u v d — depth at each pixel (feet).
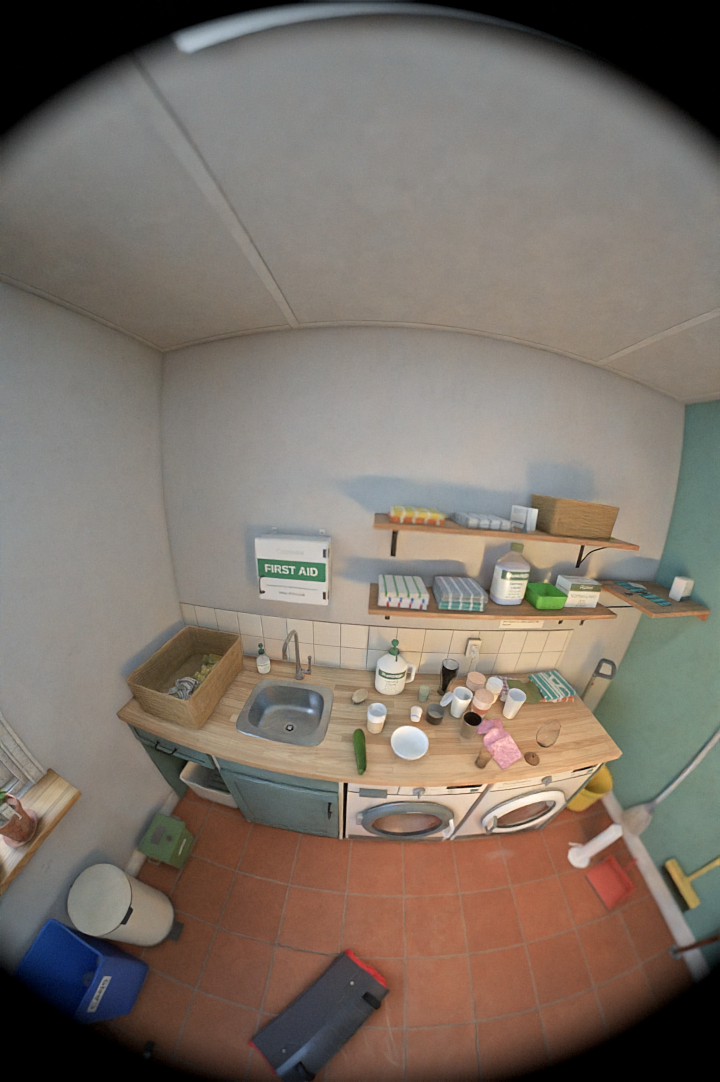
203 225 1.138
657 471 3.068
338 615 4.268
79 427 2.165
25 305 1.011
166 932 1.322
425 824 3.138
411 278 1.970
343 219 1.269
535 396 3.056
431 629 4.183
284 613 4.345
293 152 0.668
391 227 1.335
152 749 3.262
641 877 1.575
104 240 0.919
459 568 3.880
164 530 4.028
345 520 3.811
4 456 1.337
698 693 2.241
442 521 2.951
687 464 2.790
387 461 3.528
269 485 3.746
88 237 0.816
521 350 2.881
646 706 3.228
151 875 2.111
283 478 3.702
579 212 0.757
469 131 0.465
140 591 3.512
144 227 0.967
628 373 2.585
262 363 3.232
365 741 3.078
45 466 1.826
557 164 0.494
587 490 3.344
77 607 2.368
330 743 3.021
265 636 4.489
